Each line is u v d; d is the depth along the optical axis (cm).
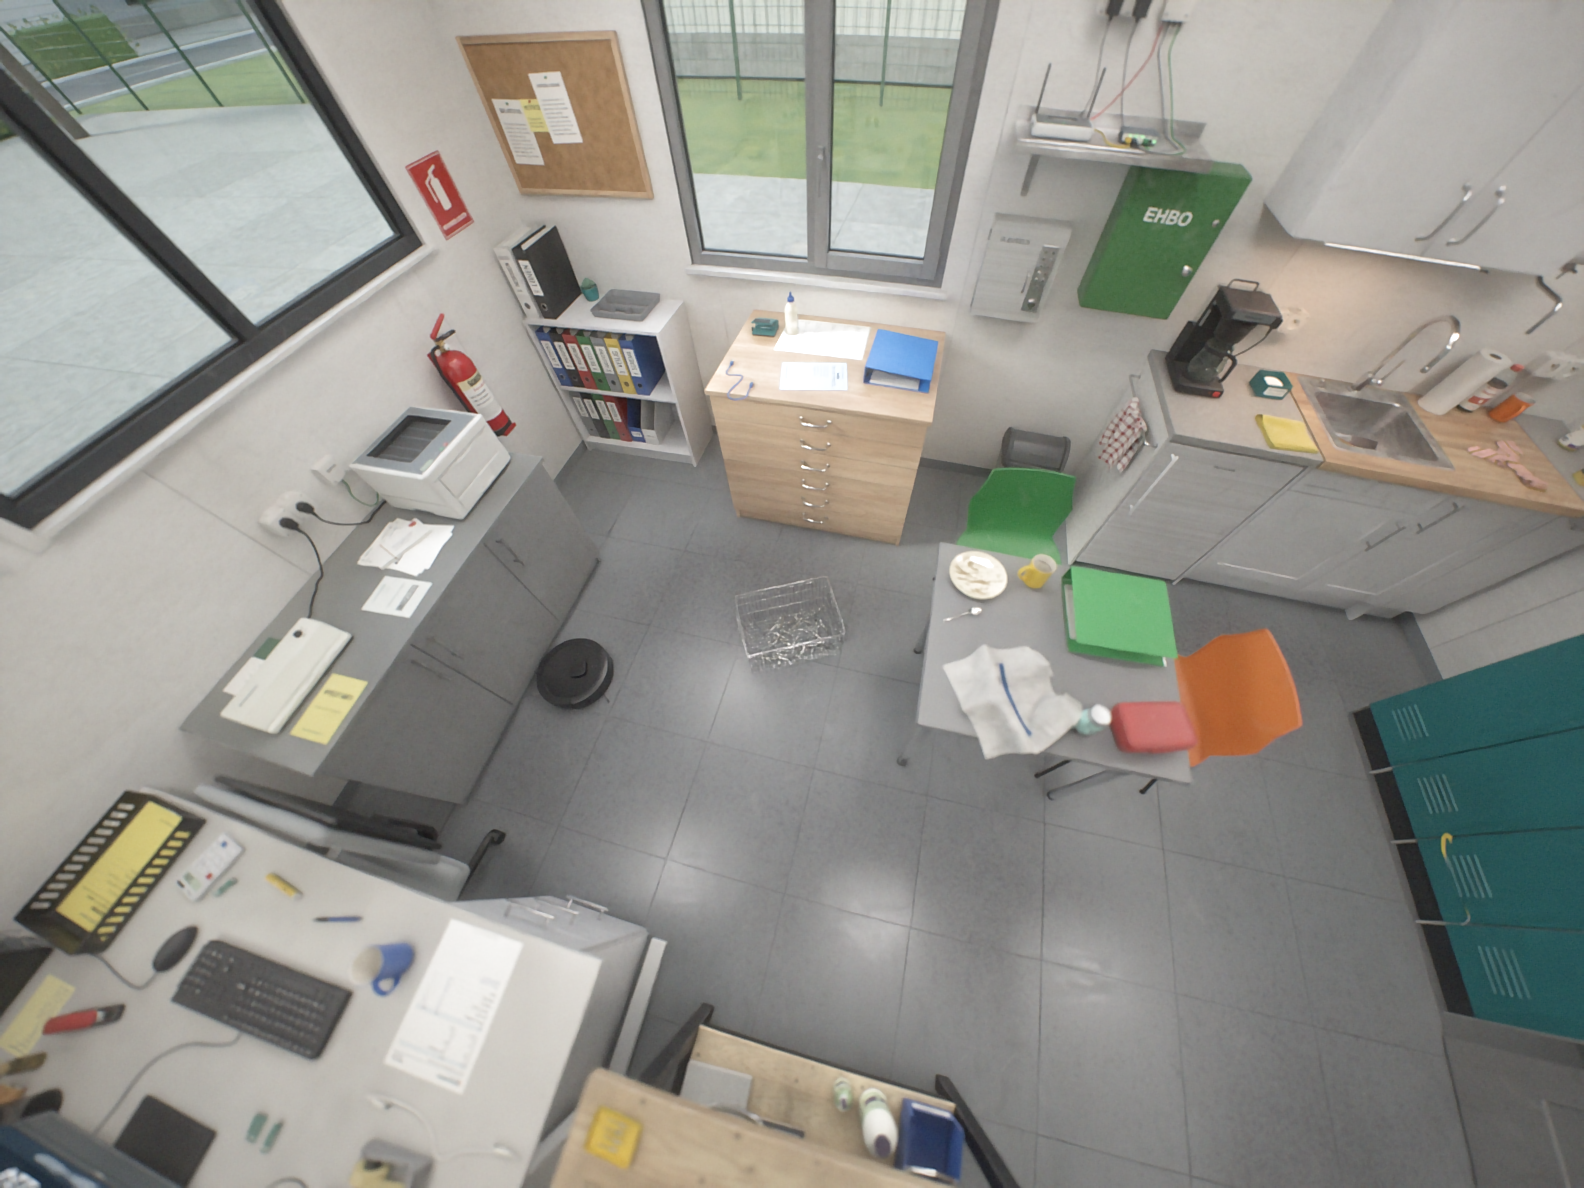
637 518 271.5
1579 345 155.7
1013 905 171.9
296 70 129.4
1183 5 118.3
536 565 204.2
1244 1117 139.2
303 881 113.1
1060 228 165.9
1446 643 208.1
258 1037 95.1
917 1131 123.2
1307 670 217.7
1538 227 117.0
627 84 163.3
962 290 199.7
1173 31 124.5
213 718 135.5
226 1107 90.8
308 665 139.3
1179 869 176.3
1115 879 175.3
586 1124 79.5
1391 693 210.9
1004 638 146.3
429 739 165.9
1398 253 132.9
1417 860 169.6
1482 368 161.2
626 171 187.7
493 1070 94.8
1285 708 130.5
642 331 218.7
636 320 222.7
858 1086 128.8
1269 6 116.1
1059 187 161.6
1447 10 95.0
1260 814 185.5
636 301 229.6
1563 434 171.8
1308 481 175.2
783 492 240.4
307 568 161.4
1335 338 176.8
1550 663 141.4
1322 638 226.4
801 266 208.3
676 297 232.9
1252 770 194.6
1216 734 150.3
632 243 214.2
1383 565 199.0
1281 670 134.7
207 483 130.5
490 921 109.1
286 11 121.7
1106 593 145.6
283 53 126.3
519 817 189.7
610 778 197.6
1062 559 252.9
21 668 103.4
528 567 199.6
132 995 100.4
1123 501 206.6
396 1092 92.7
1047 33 131.2
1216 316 170.1
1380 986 154.9
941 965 162.9
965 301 203.2
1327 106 127.0
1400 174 117.0
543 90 169.1
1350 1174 131.3
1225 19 120.1
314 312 148.1
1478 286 151.2
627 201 198.9
